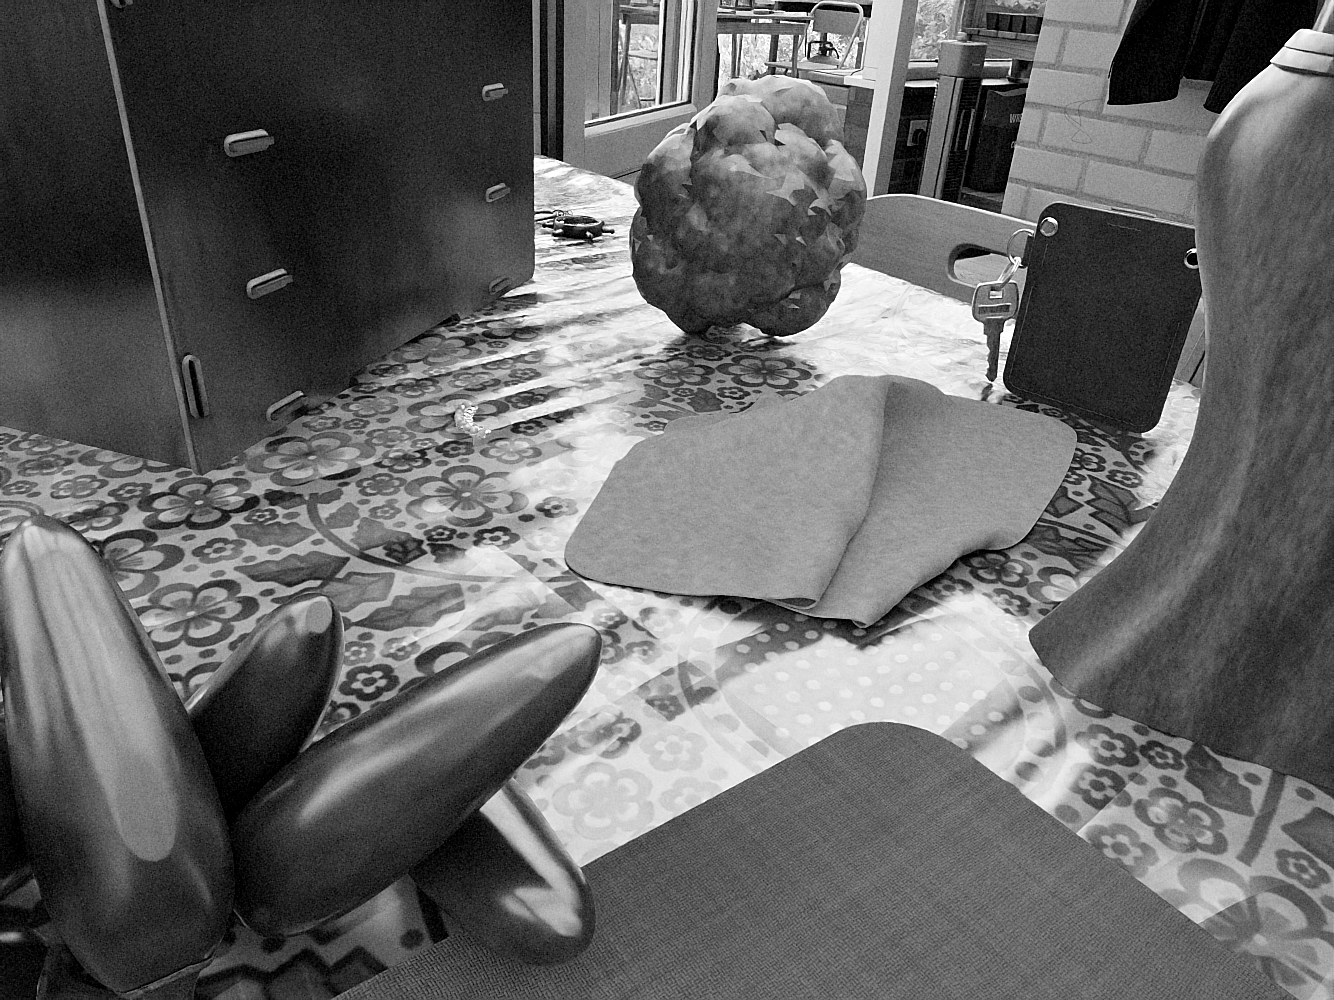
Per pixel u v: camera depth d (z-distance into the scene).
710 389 0.517
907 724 0.291
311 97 0.423
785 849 0.248
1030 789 0.274
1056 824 0.260
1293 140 0.234
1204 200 0.256
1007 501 0.422
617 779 0.269
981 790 0.269
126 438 0.413
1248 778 0.282
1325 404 0.248
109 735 0.185
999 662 0.324
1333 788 0.280
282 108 0.407
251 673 0.209
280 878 0.196
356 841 0.193
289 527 0.374
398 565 0.355
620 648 0.319
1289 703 0.277
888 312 0.648
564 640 0.200
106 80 0.337
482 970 0.214
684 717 0.292
